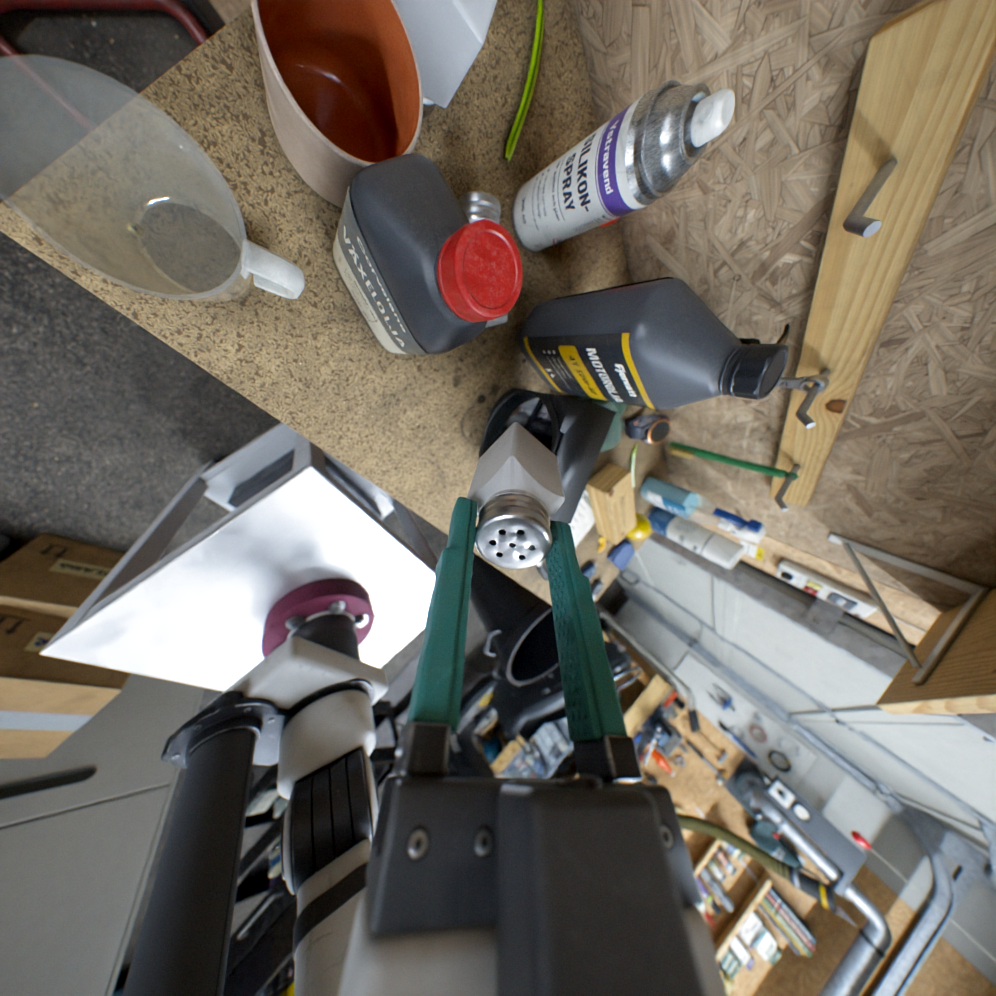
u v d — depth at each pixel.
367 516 0.488
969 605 0.389
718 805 2.147
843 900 1.716
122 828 0.718
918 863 1.663
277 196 0.201
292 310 0.228
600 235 0.346
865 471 0.381
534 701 1.739
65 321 0.676
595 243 0.347
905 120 0.180
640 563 1.730
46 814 0.685
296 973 0.211
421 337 0.166
